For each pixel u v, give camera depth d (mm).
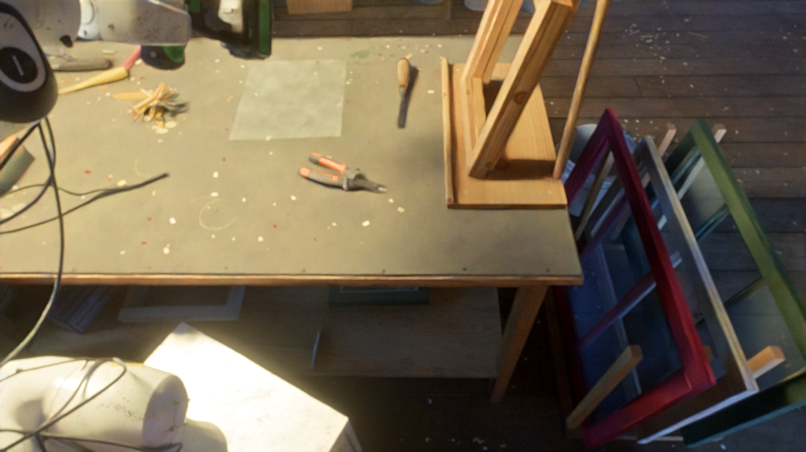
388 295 1544
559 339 1667
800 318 1094
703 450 1471
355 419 1554
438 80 1223
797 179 2138
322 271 879
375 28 2995
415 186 1001
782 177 2147
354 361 1448
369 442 1510
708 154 1446
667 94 2527
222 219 960
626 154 1370
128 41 531
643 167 1569
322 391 1613
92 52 1343
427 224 939
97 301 1552
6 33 419
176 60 648
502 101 826
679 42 2817
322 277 881
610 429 1307
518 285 971
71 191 1012
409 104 1167
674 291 1096
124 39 531
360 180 1003
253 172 1039
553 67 2698
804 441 1479
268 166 1049
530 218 942
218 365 974
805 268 1856
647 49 2781
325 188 1005
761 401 1180
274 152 1075
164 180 1031
